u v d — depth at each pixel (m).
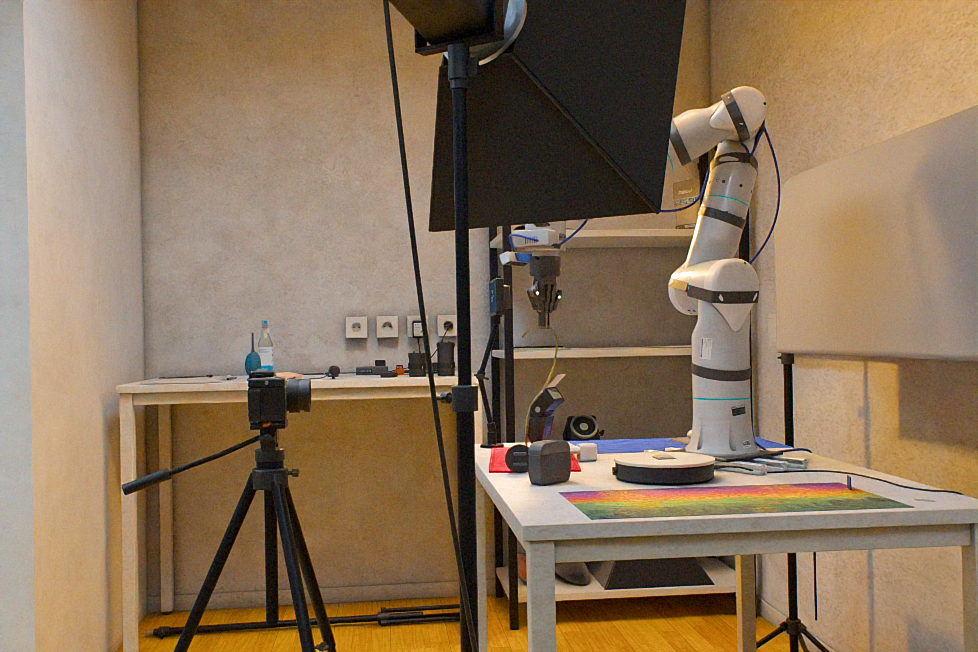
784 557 3.304
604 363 3.901
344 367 3.786
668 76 1.444
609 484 1.870
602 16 1.405
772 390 3.376
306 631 1.723
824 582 3.009
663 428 3.927
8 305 2.504
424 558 3.818
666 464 1.842
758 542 1.550
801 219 2.474
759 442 2.502
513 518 1.590
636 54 1.422
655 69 1.434
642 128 1.400
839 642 2.919
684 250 3.939
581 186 1.413
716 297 2.049
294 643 3.287
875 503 1.622
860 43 2.726
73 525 2.830
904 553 2.544
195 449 3.722
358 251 3.794
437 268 3.828
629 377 3.912
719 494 1.730
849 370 2.820
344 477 3.785
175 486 3.714
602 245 3.784
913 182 1.956
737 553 1.546
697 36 3.948
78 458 2.885
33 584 2.509
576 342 3.889
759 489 1.779
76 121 2.929
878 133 2.636
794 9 3.150
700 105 3.949
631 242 3.678
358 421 3.791
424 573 3.818
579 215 1.449
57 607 2.685
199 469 3.724
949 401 2.330
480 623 2.538
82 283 2.953
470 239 3.843
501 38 1.280
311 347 3.772
